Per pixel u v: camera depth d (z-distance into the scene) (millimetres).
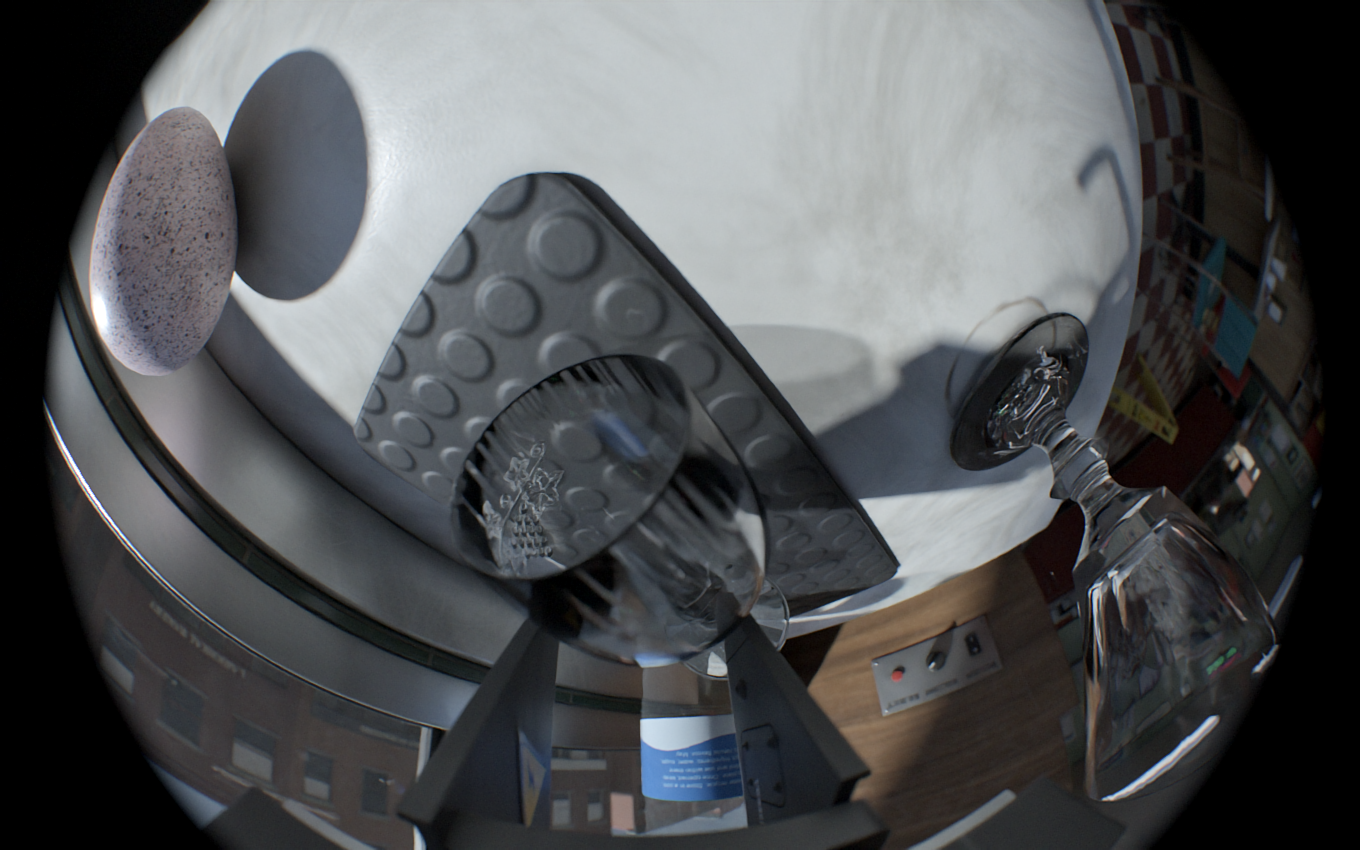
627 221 69
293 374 83
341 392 91
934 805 230
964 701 328
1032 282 75
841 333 89
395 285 71
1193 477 1121
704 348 86
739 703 71
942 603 455
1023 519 187
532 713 56
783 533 146
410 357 81
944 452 125
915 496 144
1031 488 158
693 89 51
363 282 69
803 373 97
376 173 52
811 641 538
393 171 53
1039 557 2155
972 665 357
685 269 77
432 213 62
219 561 59
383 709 99
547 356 85
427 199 59
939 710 342
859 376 98
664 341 84
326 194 50
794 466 117
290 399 90
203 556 51
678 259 75
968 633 395
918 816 229
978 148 53
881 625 492
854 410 107
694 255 75
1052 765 157
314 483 110
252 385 82
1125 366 1210
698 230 71
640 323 81
